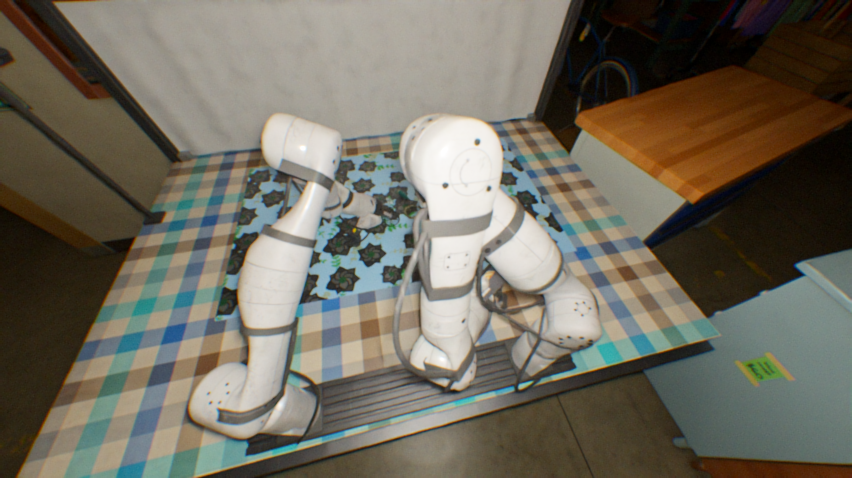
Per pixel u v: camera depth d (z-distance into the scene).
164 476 0.637
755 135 1.185
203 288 0.917
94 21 0.908
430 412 0.722
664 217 1.140
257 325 0.403
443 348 0.382
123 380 0.751
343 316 0.870
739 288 1.768
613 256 1.028
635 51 4.077
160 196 1.161
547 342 0.546
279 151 0.406
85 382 0.747
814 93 2.376
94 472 0.638
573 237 1.077
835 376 0.737
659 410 1.357
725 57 4.013
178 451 0.664
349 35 1.091
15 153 1.259
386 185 1.228
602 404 1.367
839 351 0.723
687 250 1.939
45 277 1.712
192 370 0.770
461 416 0.721
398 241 1.047
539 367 0.670
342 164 1.307
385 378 0.731
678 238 2.001
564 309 0.508
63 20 0.876
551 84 1.405
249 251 0.413
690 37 3.622
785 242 2.000
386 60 1.194
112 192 1.508
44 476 0.633
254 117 1.256
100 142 1.303
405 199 1.179
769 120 1.261
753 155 1.100
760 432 0.925
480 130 0.243
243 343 0.815
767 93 1.419
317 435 0.655
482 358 0.766
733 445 1.013
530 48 1.293
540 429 1.301
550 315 0.530
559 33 1.265
